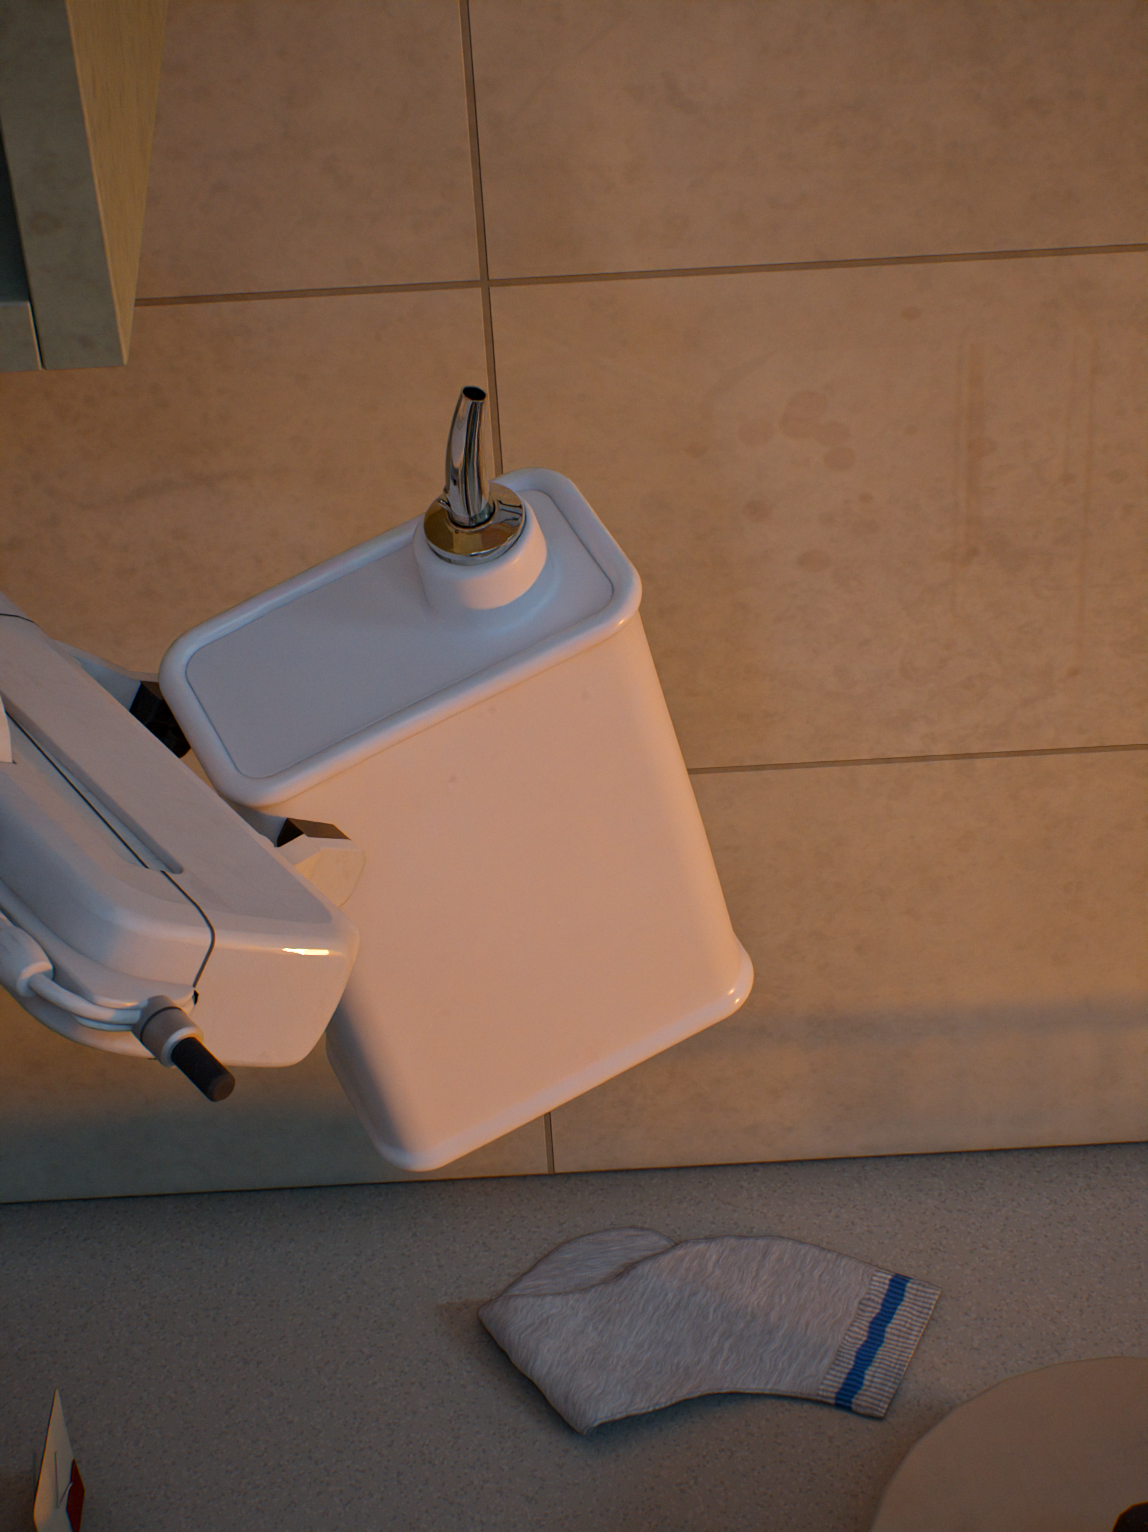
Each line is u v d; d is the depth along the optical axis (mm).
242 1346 1247
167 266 1023
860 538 1101
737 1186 1293
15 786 774
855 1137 1292
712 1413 1216
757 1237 1272
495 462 1076
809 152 1005
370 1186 1301
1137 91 995
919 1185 1290
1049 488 1090
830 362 1055
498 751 870
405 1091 947
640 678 877
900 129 1000
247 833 807
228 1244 1283
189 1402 1229
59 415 1058
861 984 1237
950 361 1056
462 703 849
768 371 1056
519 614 860
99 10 716
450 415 1063
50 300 719
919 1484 1106
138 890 752
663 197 1013
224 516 1086
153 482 1077
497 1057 955
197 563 1099
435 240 1020
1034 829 1189
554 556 872
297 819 854
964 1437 1118
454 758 865
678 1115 1280
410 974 914
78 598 1106
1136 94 995
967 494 1090
